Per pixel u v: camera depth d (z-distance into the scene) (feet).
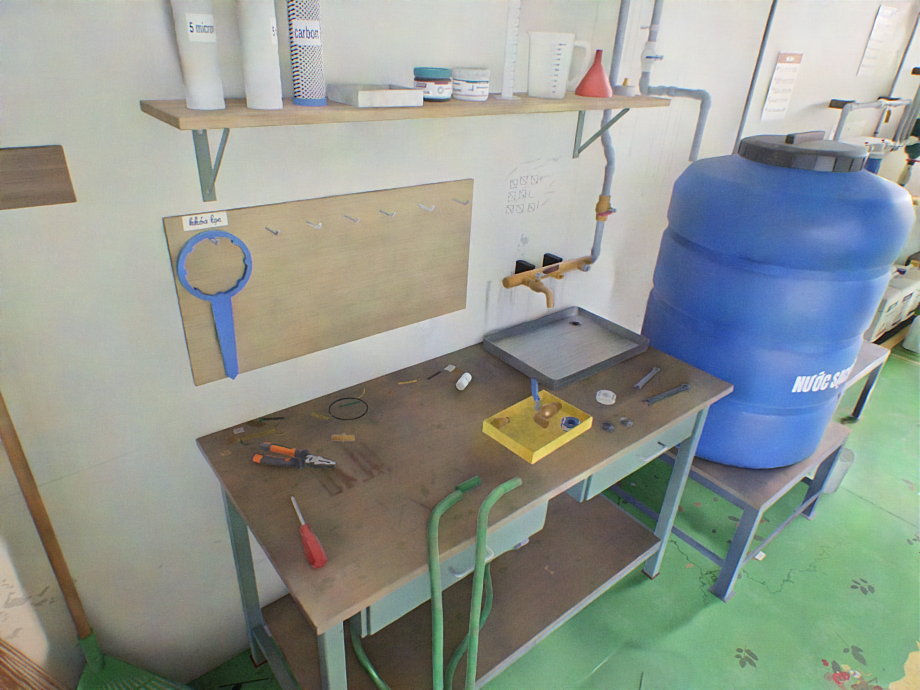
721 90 7.408
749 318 5.951
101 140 3.531
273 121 3.337
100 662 4.403
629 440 4.990
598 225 6.453
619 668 6.136
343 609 3.410
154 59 3.534
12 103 3.209
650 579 7.173
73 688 4.976
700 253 6.151
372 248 4.995
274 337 4.749
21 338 3.689
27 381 3.809
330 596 3.483
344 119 3.597
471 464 4.611
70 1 3.189
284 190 4.369
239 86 3.889
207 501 5.060
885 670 6.265
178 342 4.332
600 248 6.616
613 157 6.116
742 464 6.687
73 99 3.368
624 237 7.380
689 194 6.171
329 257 4.768
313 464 4.465
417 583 3.934
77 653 4.862
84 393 4.061
